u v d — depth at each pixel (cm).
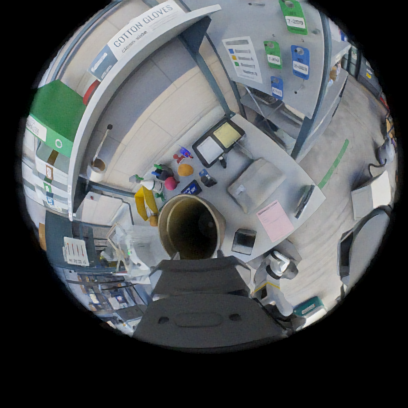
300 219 31.2
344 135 78.0
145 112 44.4
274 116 49.0
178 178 66.3
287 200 36.6
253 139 52.7
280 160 43.3
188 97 50.3
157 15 6.4
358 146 59.3
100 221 75.3
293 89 22.2
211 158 59.5
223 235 27.3
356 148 61.8
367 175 41.6
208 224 48.1
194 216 48.0
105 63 9.6
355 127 64.1
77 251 29.1
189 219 46.1
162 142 62.0
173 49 28.8
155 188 64.4
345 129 77.4
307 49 7.7
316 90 15.1
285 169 41.0
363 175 47.6
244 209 41.4
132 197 72.4
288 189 37.8
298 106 25.4
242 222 42.0
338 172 76.6
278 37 11.1
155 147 61.7
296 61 12.6
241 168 50.7
